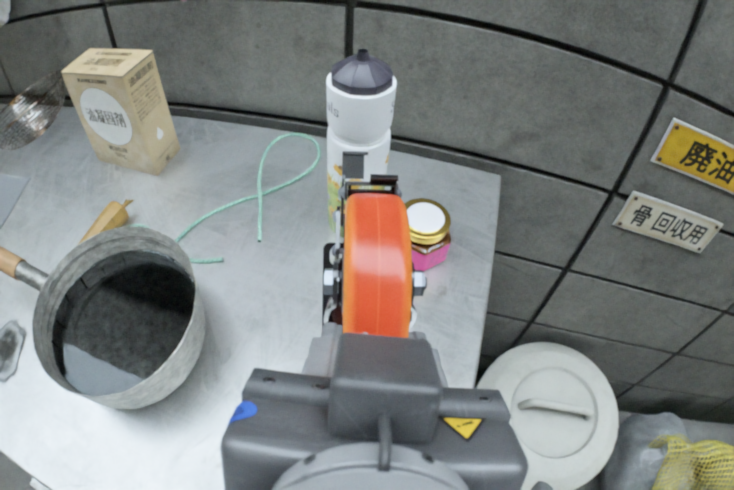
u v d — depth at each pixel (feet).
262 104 2.081
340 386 0.398
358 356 0.445
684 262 2.080
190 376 1.356
